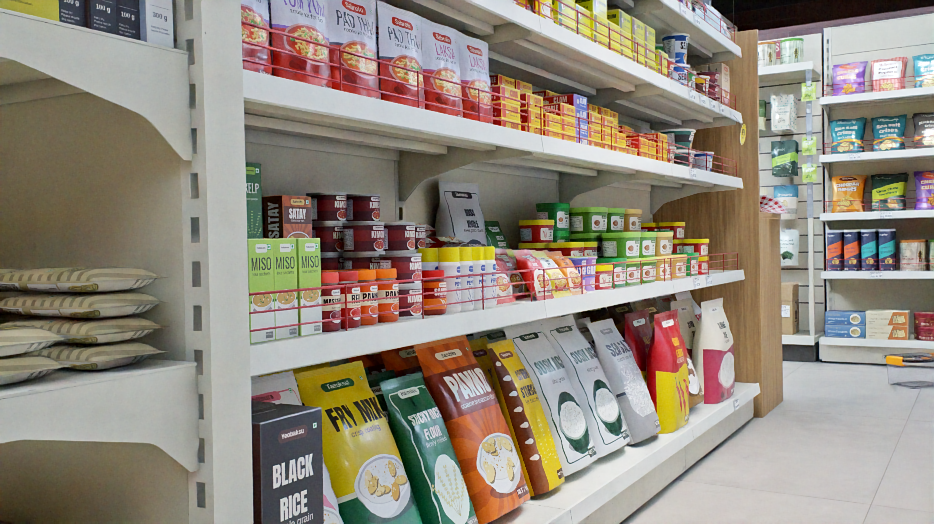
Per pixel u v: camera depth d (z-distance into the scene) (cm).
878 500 234.9
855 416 342.8
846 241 484.8
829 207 517.9
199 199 99.2
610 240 244.9
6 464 118.0
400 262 149.2
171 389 96.8
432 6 169.0
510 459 181.8
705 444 281.4
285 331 123.0
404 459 160.9
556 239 242.5
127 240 105.4
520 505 188.2
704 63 345.2
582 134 215.2
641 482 229.1
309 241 127.1
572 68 230.0
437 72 159.8
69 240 110.7
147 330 98.2
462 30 193.9
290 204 140.3
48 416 84.4
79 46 87.6
